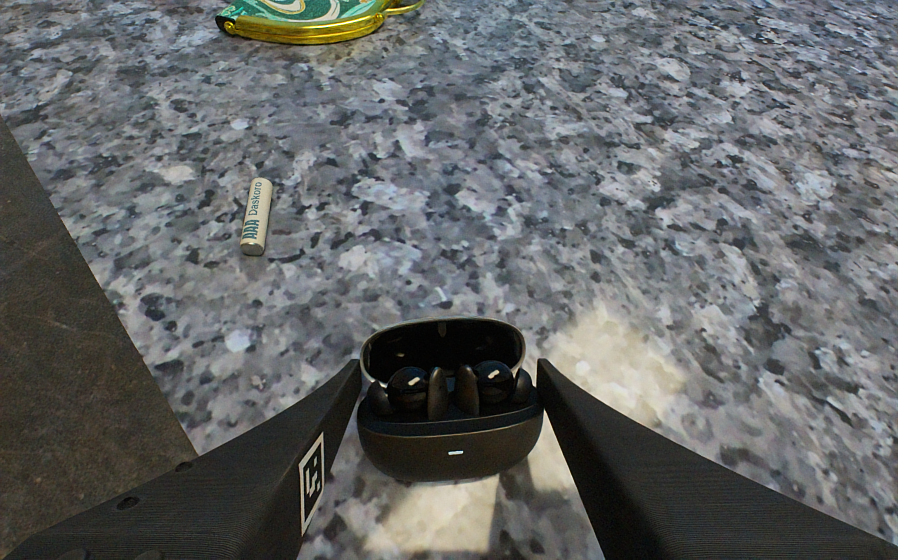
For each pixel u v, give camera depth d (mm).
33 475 147
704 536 65
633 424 101
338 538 138
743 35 326
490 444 128
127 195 214
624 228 215
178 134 240
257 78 271
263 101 259
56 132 237
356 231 207
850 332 188
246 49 289
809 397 171
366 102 262
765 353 180
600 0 348
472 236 209
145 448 153
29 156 226
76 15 303
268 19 286
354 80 274
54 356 170
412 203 219
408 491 146
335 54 290
